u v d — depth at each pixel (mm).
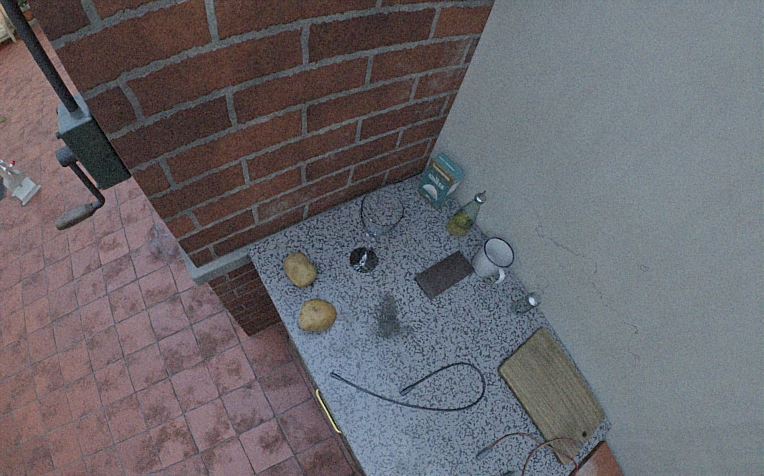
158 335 1557
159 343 1539
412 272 776
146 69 344
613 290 519
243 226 754
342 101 557
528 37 456
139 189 1951
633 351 507
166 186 530
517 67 512
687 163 307
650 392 483
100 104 349
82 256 1746
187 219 633
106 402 1406
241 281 1000
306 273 718
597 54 362
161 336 1555
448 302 744
